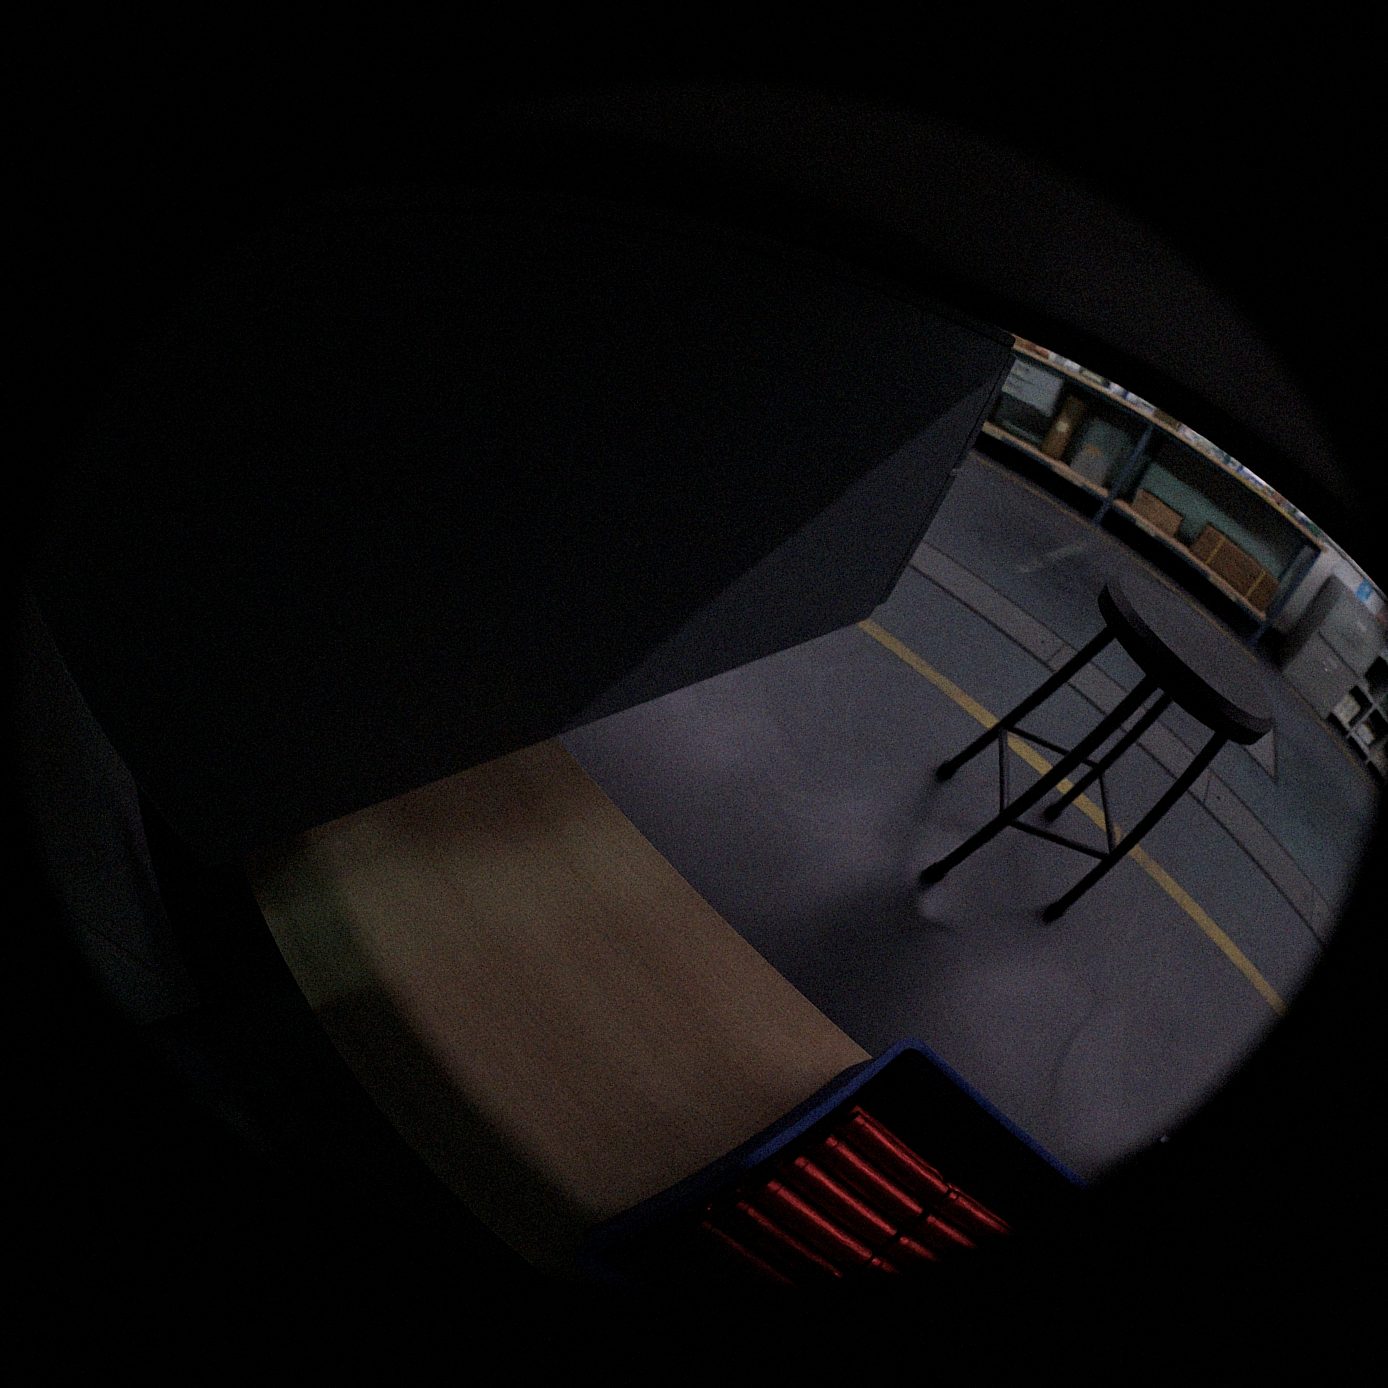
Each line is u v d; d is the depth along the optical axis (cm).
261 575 18.3
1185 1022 64.6
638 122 11.2
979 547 184.8
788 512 37.8
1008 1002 66.5
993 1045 61.0
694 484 30.5
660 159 17.5
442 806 50.9
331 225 10.3
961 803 94.2
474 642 28.9
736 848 78.5
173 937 39.7
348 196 9.7
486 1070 34.2
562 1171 29.1
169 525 14.0
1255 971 74.0
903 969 68.8
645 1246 23.5
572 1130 32.1
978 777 100.0
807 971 66.5
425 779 34.1
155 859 48.4
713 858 76.5
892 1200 25.4
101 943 23.7
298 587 19.9
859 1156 28.7
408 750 31.2
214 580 16.8
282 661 21.6
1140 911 83.0
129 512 12.5
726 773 87.9
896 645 124.6
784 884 75.7
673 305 20.7
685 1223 24.1
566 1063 36.4
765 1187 25.9
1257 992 69.7
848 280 24.6
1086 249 11.6
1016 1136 28.5
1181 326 14.1
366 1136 37.7
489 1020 37.5
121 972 25.8
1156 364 27.7
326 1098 39.5
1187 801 111.1
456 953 41.0
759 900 73.1
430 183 11.0
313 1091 39.5
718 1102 36.3
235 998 43.8
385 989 36.7
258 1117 34.0
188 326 9.7
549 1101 33.6
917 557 162.4
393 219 11.4
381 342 15.0
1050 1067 58.4
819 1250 22.3
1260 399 16.3
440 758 33.7
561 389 21.2
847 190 16.7
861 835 84.7
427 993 37.7
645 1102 35.2
